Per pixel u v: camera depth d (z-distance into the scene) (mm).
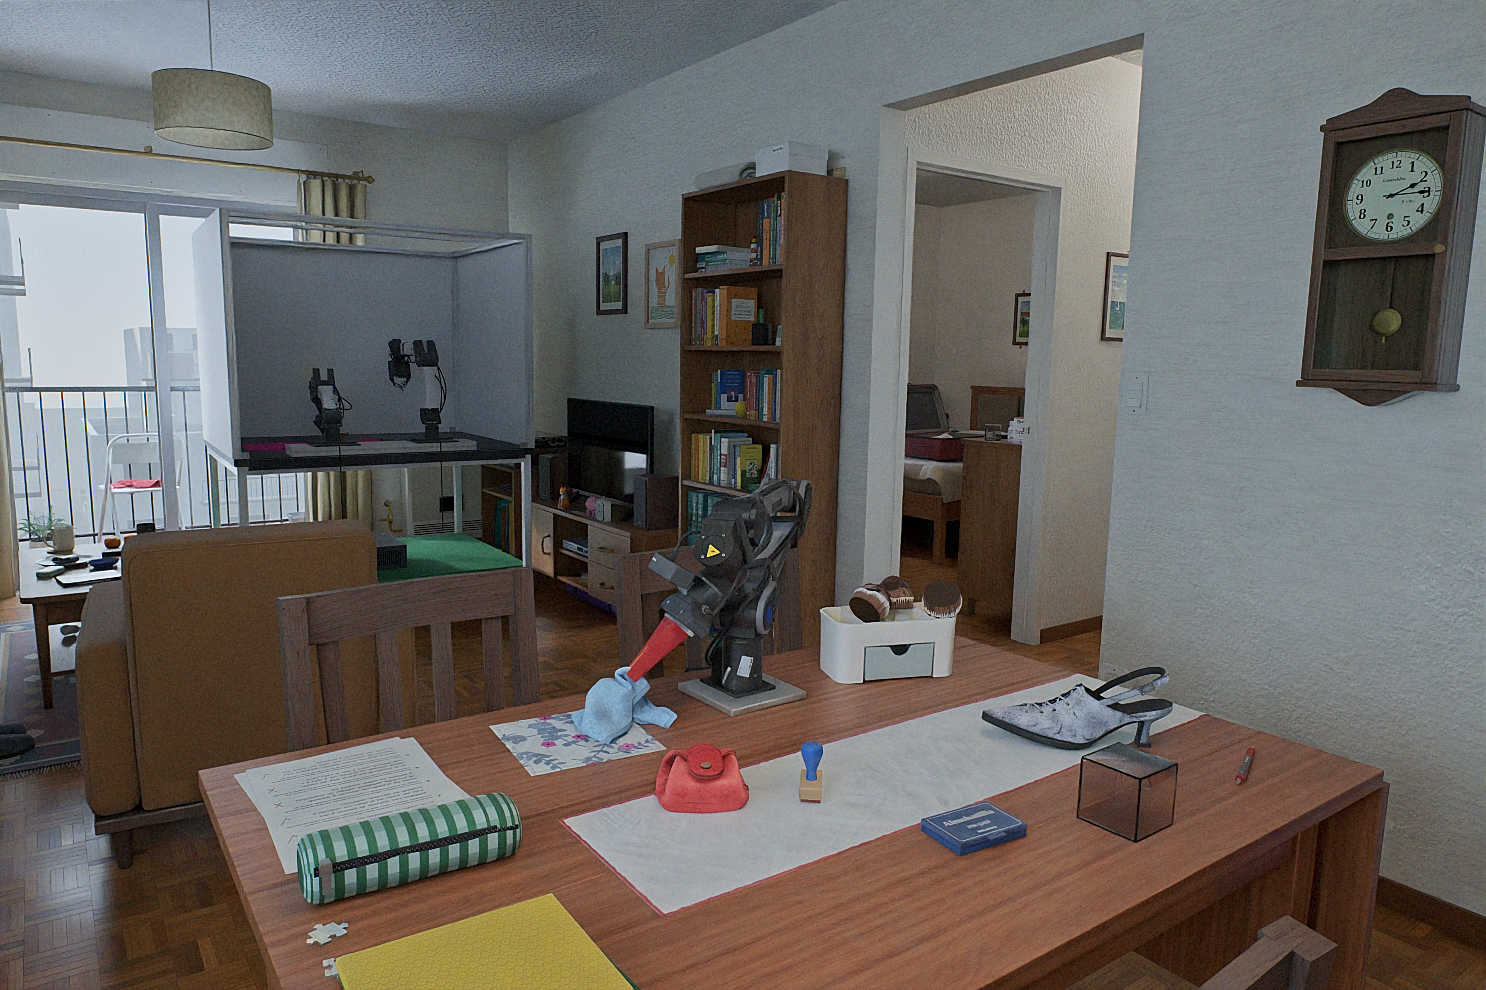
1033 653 4359
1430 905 2266
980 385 8369
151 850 2512
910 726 1429
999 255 8110
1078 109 4195
